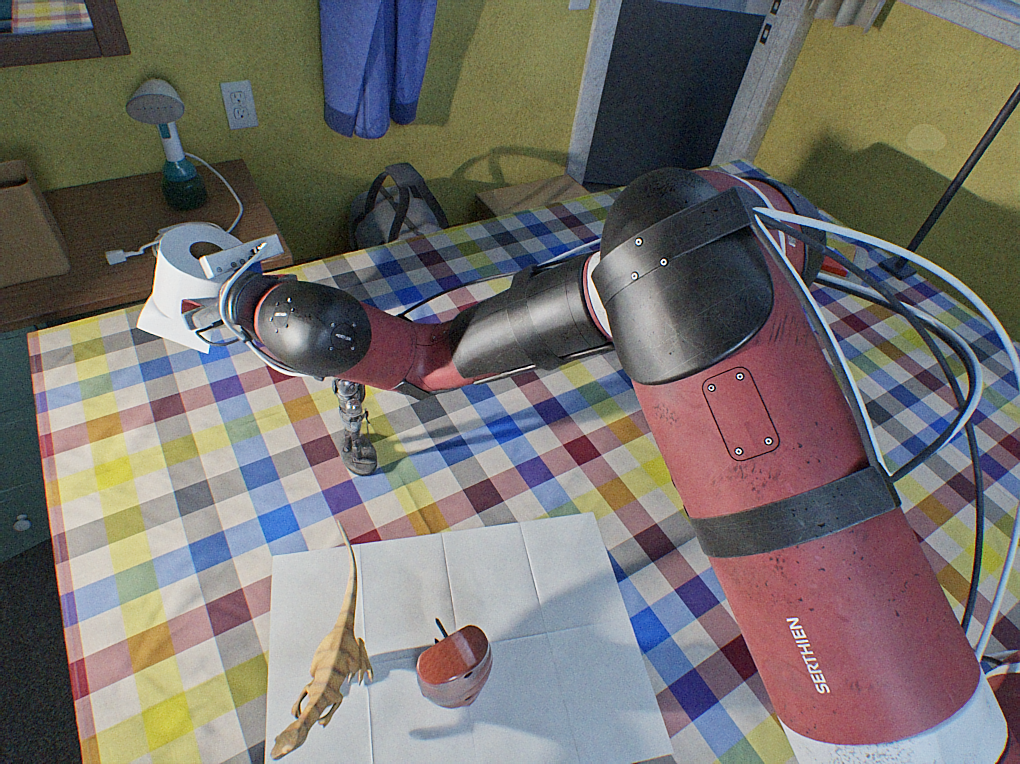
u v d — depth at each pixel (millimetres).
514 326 576
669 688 690
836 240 1339
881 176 2210
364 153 1728
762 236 304
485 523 808
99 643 655
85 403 866
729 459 306
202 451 834
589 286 527
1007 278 1954
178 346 959
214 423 868
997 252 1957
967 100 1899
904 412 1036
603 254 360
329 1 1335
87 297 1150
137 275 1206
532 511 828
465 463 869
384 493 822
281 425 879
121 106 1344
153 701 623
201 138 1478
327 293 608
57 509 753
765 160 2617
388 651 684
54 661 1442
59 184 1386
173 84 1368
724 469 308
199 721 616
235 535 758
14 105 1242
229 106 1456
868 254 1372
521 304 574
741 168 1590
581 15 1771
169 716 616
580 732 649
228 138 1511
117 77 1303
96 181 1423
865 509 284
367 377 654
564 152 2104
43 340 937
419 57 1527
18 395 1224
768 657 311
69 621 666
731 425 304
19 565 1586
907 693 275
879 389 1069
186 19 1295
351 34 1363
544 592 752
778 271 314
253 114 1497
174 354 947
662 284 320
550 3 1696
